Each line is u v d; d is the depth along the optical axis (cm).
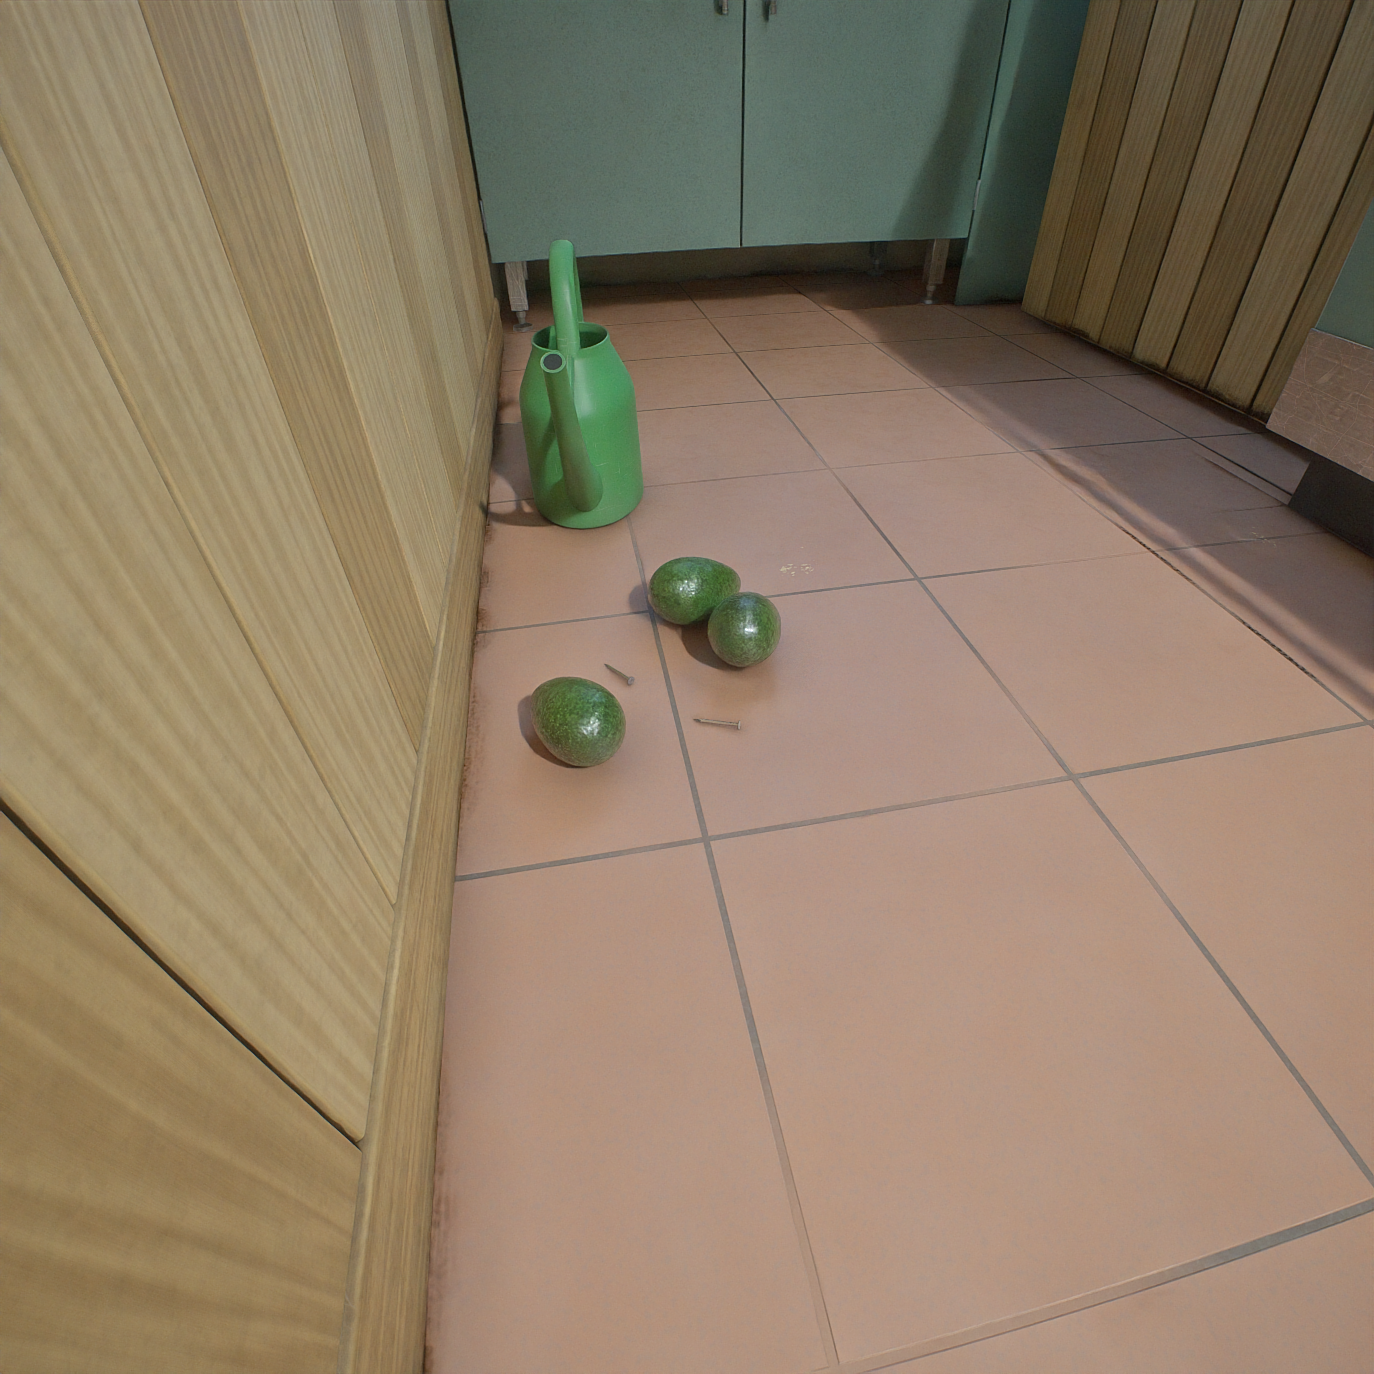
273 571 28.5
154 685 19.7
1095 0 123.2
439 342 74.9
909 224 159.2
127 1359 14.5
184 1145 17.9
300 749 28.8
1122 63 120.3
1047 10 137.1
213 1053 19.9
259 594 27.0
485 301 130.4
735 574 71.4
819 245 201.6
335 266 41.4
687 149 142.7
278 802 26.3
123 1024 16.5
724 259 199.9
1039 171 156.9
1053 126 151.3
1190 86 108.0
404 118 69.1
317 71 41.4
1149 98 116.2
